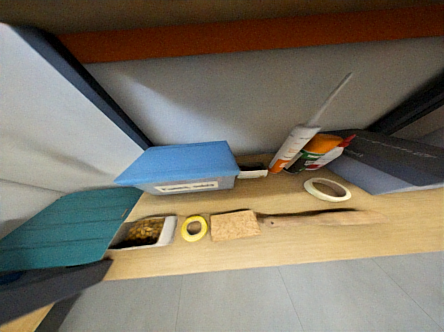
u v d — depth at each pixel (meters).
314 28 0.168
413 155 0.232
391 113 0.345
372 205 0.240
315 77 0.241
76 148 0.374
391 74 0.248
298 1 0.131
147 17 0.138
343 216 0.198
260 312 0.370
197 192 0.307
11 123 0.280
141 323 0.368
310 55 0.208
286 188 0.297
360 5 0.147
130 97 0.248
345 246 0.183
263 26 0.163
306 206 0.249
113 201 0.549
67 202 0.564
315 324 0.345
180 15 0.139
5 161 0.404
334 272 0.437
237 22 0.158
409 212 0.223
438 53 0.221
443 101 0.275
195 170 0.206
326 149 0.234
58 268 0.508
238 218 0.213
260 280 0.432
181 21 0.150
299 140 0.220
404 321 0.339
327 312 0.361
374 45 0.203
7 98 0.232
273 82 0.244
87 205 0.539
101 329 0.363
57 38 0.158
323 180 0.292
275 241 0.196
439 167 0.196
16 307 0.100
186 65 0.207
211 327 0.353
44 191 0.633
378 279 0.414
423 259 0.451
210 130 0.350
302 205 0.252
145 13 0.131
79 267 0.157
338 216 0.198
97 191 0.619
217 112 0.297
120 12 0.126
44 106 0.251
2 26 0.156
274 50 0.199
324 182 0.297
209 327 0.353
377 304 0.368
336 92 0.153
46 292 0.117
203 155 0.254
